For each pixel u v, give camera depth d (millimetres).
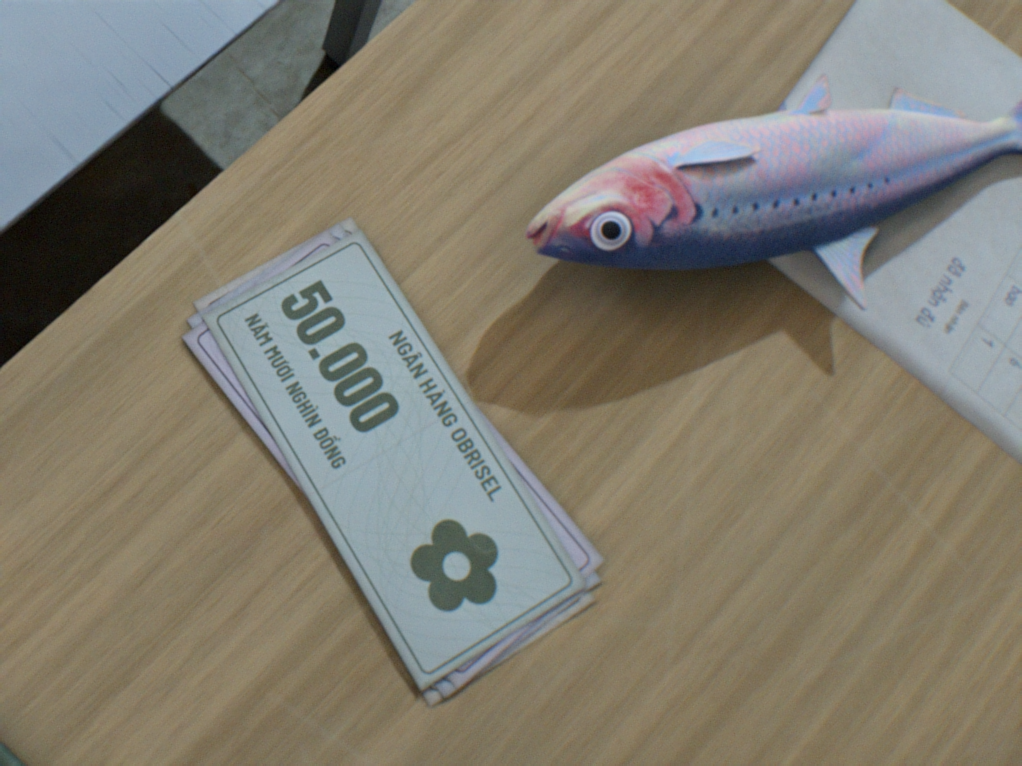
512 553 373
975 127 411
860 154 393
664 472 383
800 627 364
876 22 439
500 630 365
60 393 396
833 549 373
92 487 385
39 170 986
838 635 363
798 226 387
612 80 433
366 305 402
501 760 353
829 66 433
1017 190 415
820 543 373
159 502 383
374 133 427
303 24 1288
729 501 379
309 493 381
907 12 441
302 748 356
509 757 353
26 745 357
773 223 384
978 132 410
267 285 405
